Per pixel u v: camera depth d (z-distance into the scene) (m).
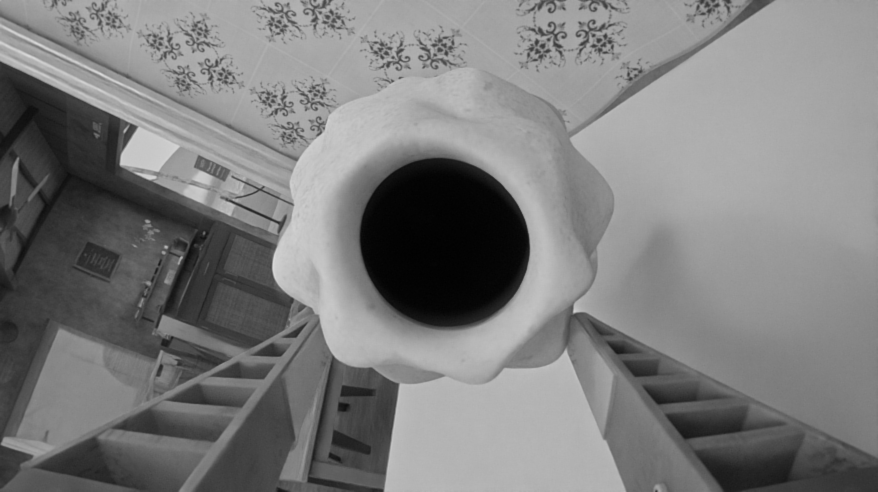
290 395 0.105
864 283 0.179
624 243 0.326
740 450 0.069
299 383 0.112
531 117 0.132
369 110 0.133
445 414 0.420
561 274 0.106
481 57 0.371
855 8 0.220
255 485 0.084
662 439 0.075
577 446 0.288
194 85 0.432
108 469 0.075
